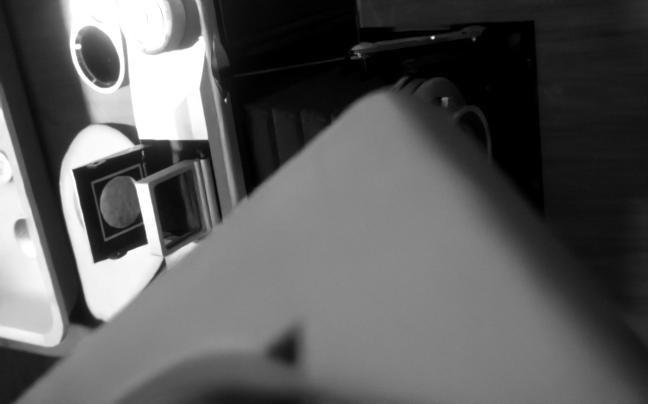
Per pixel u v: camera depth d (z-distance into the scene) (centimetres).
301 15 29.4
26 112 44.4
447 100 27.2
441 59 27.6
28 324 48.3
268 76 31.8
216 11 26.2
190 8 25.8
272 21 28.2
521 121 29.7
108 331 6.7
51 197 45.9
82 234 41.1
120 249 28.0
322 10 30.4
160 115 27.3
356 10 32.1
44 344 47.2
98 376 5.7
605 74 28.0
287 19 28.8
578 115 29.0
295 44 34.0
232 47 26.8
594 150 29.1
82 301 48.7
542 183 30.4
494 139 30.7
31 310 49.4
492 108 30.4
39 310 49.1
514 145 30.4
